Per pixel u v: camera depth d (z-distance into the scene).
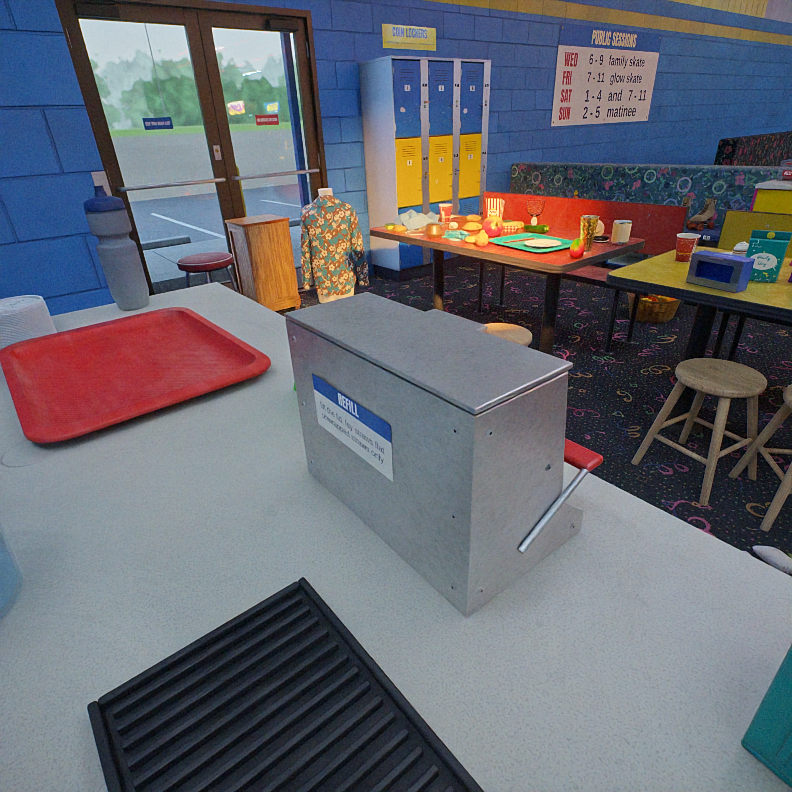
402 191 4.454
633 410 2.523
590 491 0.465
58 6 3.018
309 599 0.367
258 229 3.788
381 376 0.337
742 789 0.255
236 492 0.488
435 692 0.307
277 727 0.283
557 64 5.663
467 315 3.900
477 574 0.338
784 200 3.441
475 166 4.868
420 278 4.922
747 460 1.950
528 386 0.294
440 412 0.297
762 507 1.864
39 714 0.306
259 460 0.535
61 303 1.875
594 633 0.337
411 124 4.269
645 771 0.264
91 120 3.305
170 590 0.386
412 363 0.327
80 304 1.914
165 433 0.593
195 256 3.158
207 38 3.571
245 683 0.306
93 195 1.818
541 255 2.398
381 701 0.294
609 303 3.996
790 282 1.841
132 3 3.251
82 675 0.327
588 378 2.857
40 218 1.748
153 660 0.334
